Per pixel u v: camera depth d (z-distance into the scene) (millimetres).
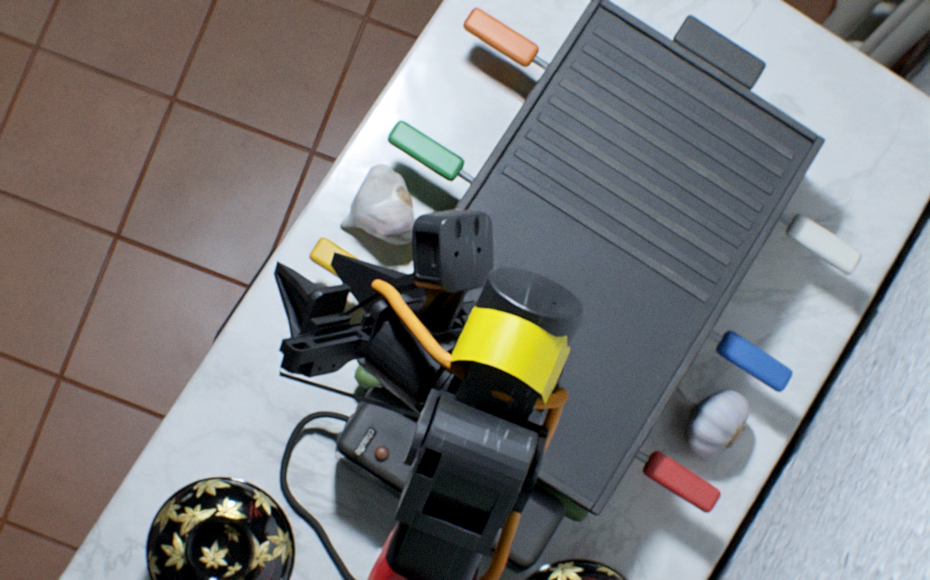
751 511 1691
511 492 1081
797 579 1366
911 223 1691
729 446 1605
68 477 2432
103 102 2521
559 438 1528
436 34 1681
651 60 1588
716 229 1568
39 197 2492
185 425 1602
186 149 2520
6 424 2436
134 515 1585
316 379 1618
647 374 1543
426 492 1085
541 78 1573
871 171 1695
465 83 1675
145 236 2495
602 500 1516
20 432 2436
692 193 1571
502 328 1116
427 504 1106
